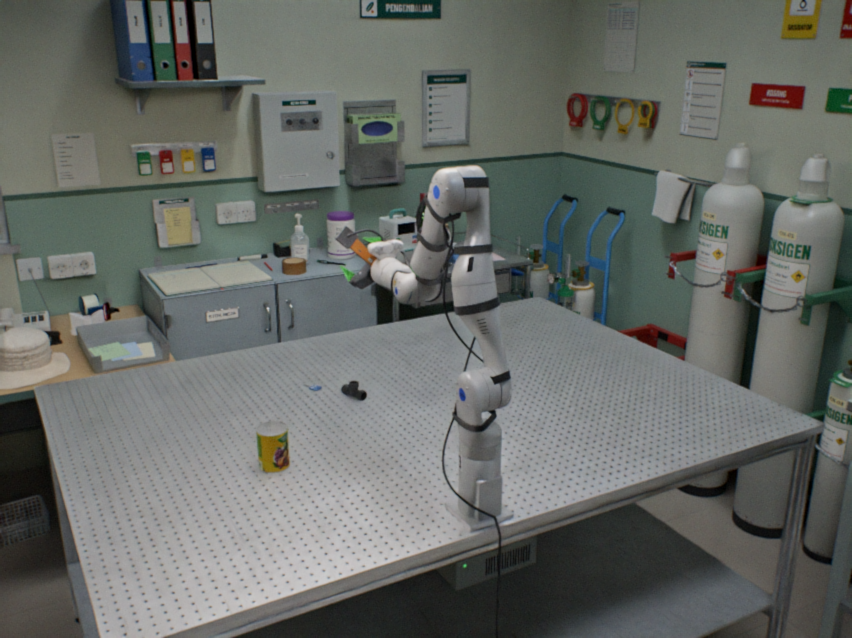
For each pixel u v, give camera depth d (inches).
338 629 94.34
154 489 77.34
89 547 68.83
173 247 139.46
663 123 144.51
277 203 145.43
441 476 79.42
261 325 131.30
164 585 64.11
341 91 145.08
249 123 139.31
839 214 111.81
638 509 117.69
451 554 70.69
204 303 125.96
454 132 157.45
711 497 137.88
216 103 135.91
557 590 100.81
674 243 146.53
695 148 138.99
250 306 129.52
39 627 108.53
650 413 92.42
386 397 96.40
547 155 169.10
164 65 125.50
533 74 162.03
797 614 110.79
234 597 62.71
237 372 103.52
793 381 118.39
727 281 121.47
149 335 124.47
